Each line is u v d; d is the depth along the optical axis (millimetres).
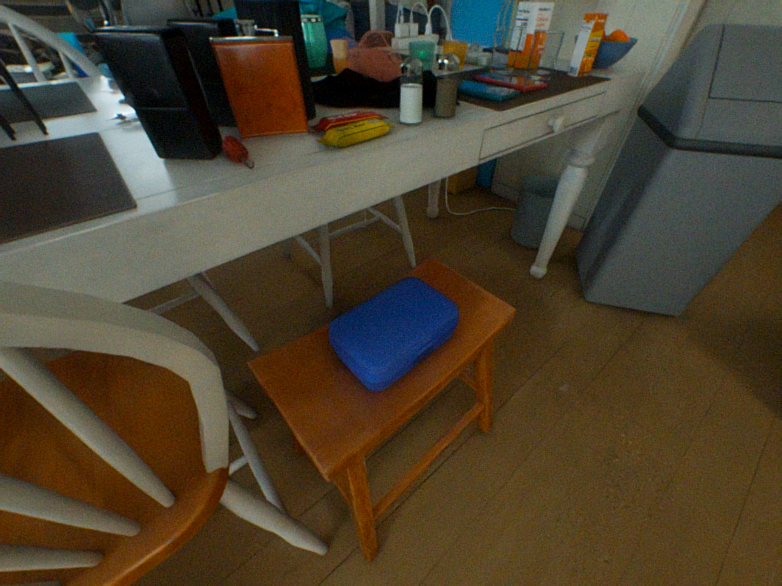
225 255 396
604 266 1187
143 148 444
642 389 1034
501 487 829
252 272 1431
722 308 1300
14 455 442
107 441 253
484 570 710
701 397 1016
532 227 1506
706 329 1219
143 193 350
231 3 3355
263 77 427
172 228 343
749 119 824
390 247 1578
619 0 1199
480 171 2019
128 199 336
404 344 503
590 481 840
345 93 588
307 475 843
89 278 319
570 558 727
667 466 869
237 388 1022
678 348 1154
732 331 1213
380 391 529
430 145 521
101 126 509
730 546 745
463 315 644
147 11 630
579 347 1152
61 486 416
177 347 244
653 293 1200
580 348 1149
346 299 1315
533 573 707
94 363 550
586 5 1276
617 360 1114
